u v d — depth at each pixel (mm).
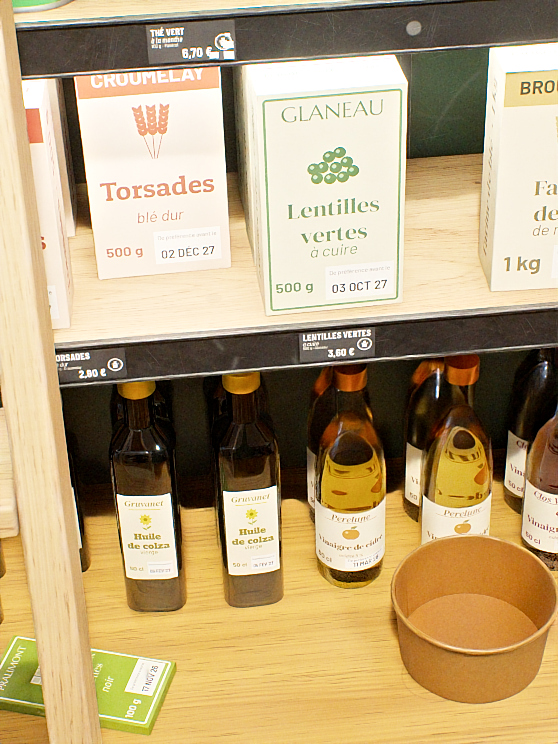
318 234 1131
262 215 1115
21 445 770
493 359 1541
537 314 1173
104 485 1582
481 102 1369
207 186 1183
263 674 1357
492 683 1302
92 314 1178
